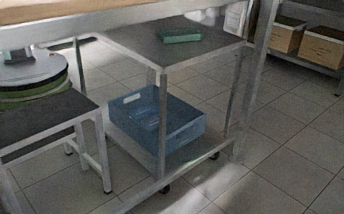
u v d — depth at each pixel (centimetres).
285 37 229.6
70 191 128.0
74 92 110.6
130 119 132.2
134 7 60.8
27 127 91.4
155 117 147.7
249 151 155.8
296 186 136.5
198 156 121.3
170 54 97.1
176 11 69.3
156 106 161.9
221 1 79.0
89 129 165.4
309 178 141.2
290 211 124.5
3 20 45.5
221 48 104.5
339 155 156.4
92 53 255.6
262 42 112.1
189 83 217.2
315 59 219.2
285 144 162.2
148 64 93.4
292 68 248.3
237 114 185.2
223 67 243.6
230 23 265.7
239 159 149.4
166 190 124.9
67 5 51.3
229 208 124.3
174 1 67.5
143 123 142.8
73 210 119.9
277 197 130.5
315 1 214.5
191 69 237.6
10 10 45.6
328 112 192.1
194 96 201.6
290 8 262.8
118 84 210.9
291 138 167.0
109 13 57.4
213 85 216.3
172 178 112.0
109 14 57.5
